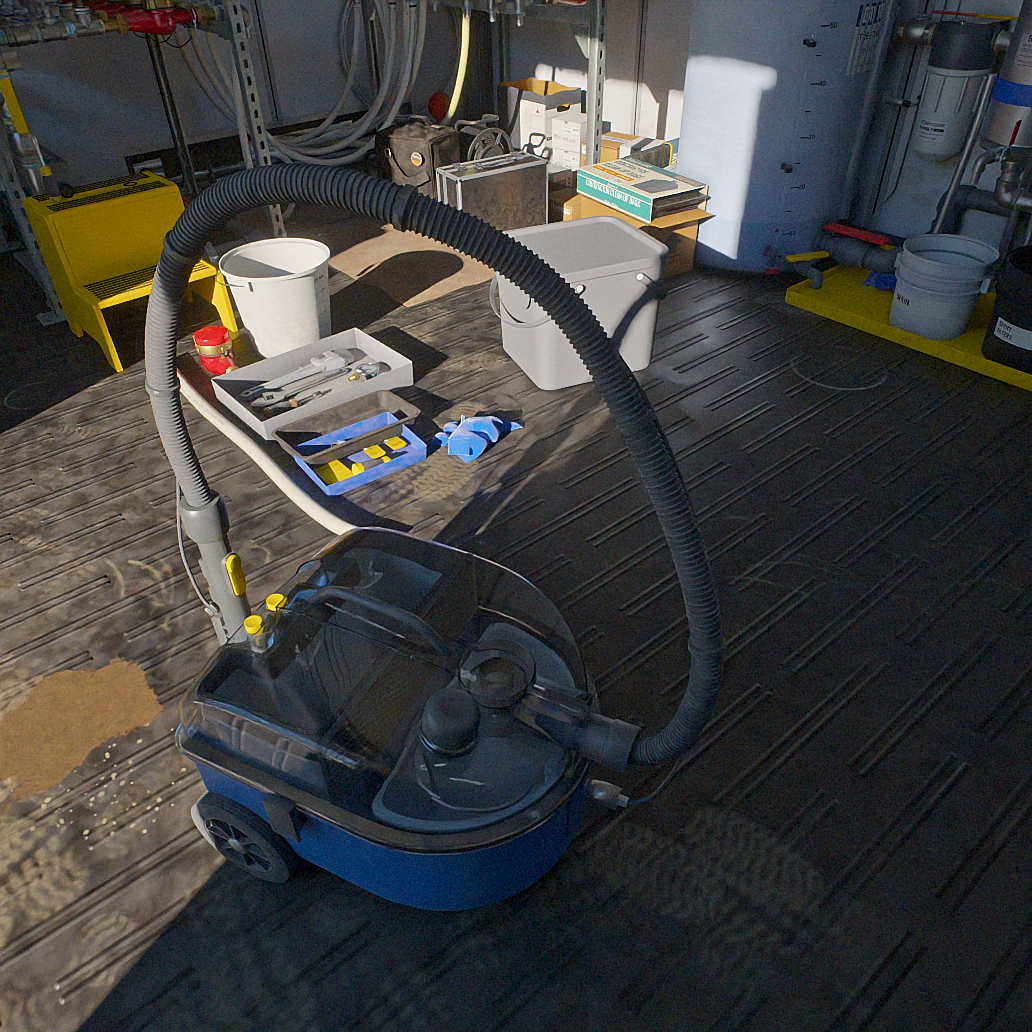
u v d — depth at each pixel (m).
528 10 2.939
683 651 1.451
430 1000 1.009
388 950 1.058
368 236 3.187
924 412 2.064
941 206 2.665
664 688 1.386
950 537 1.678
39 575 1.657
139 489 1.886
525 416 2.098
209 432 2.075
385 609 0.969
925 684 1.379
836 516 1.742
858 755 1.272
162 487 1.890
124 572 1.657
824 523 1.724
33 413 2.174
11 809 1.235
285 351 2.341
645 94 3.529
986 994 0.998
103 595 1.605
